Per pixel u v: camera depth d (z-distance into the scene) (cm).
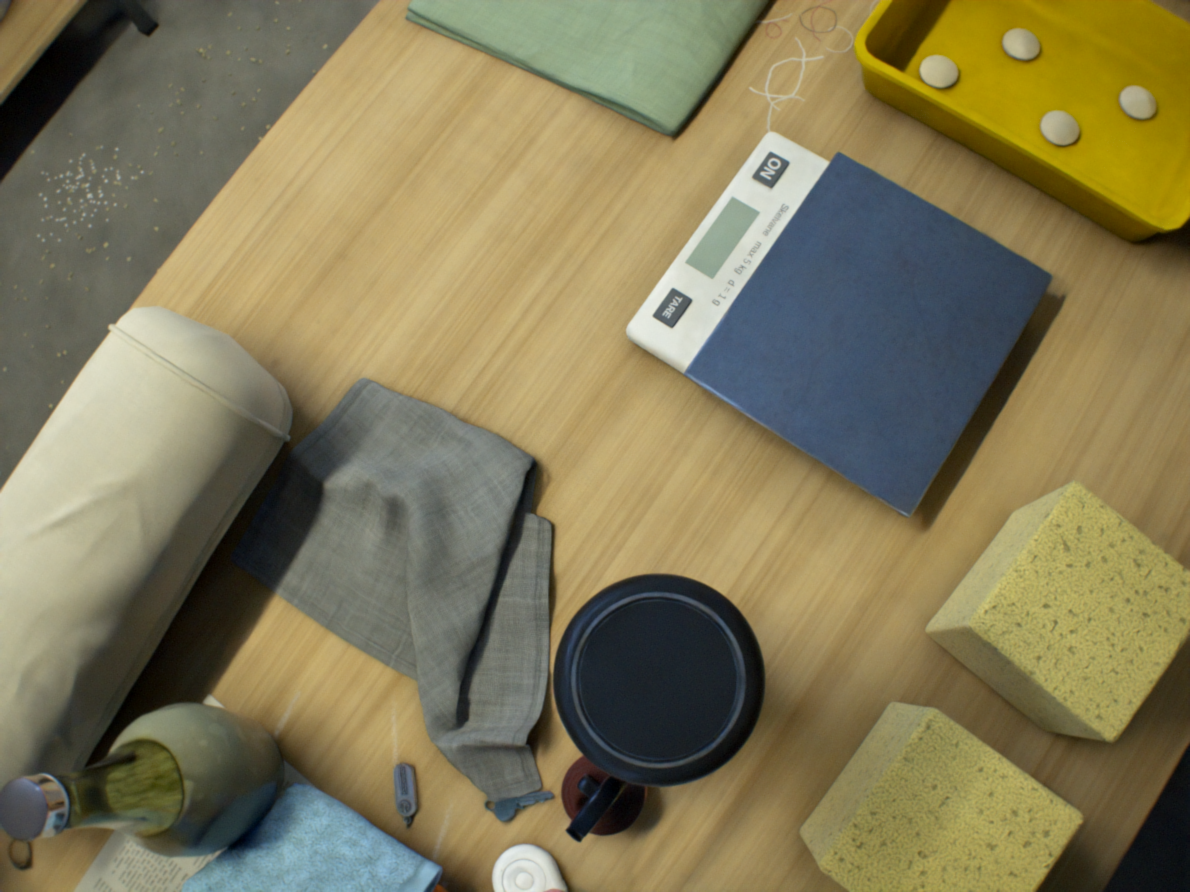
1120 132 60.2
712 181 63.1
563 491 59.3
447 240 64.4
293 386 63.2
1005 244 59.7
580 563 58.1
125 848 56.9
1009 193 60.5
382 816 55.8
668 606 31.1
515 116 66.2
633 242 62.7
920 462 54.5
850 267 57.8
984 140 58.8
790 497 57.5
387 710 57.3
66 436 51.3
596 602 31.4
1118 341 57.3
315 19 178.3
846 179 59.3
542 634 57.2
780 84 64.3
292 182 67.1
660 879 53.1
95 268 170.8
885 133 62.5
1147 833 126.5
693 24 64.1
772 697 54.8
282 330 64.3
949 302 56.5
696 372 57.4
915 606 55.1
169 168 174.0
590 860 53.8
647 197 63.4
